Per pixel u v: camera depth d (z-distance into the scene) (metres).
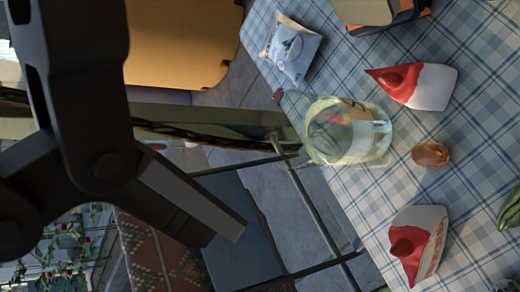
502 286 0.390
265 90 2.068
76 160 0.057
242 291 0.849
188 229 0.084
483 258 0.433
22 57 0.063
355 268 1.532
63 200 0.062
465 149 0.457
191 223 0.084
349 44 0.617
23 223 0.053
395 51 0.543
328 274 1.660
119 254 3.481
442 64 0.451
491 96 0.429
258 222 0.986
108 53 0.052
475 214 0.444
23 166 0.056
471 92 0.450
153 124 1.161
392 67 0.473
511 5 0.405
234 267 0.886
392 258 0.544
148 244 0.907
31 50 0.054
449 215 0.473
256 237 0.954
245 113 1.466
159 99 2.717
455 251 0.464
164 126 1.187
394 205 0.544
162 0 1.948
